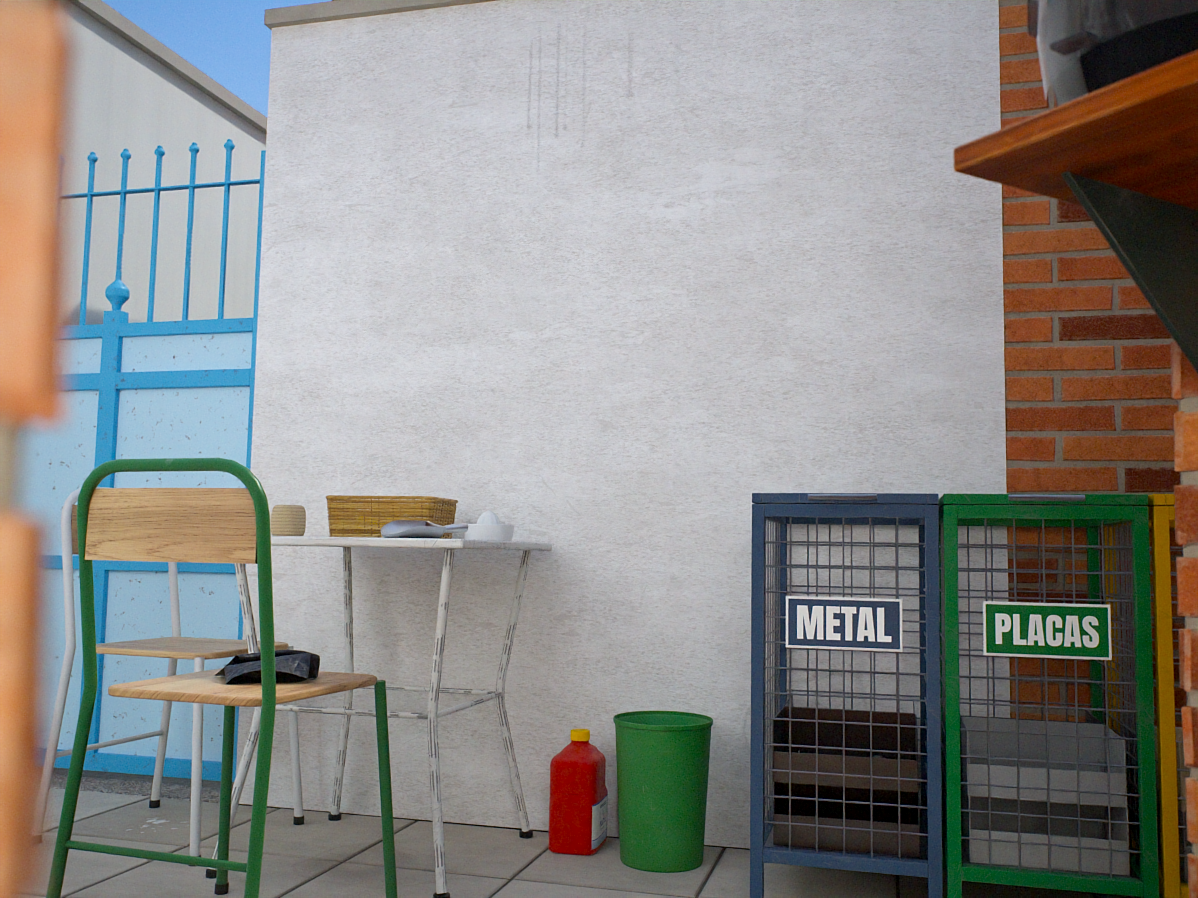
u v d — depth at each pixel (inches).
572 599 108.46
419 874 91.93
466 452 112.88
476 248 114.75
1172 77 29.87
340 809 112.80
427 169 117.12
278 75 123.11
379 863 94.94
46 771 99.27
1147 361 96.83
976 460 99.76
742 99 108.73
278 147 122.22
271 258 121.11
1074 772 78.62
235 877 90.07
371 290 117.50
